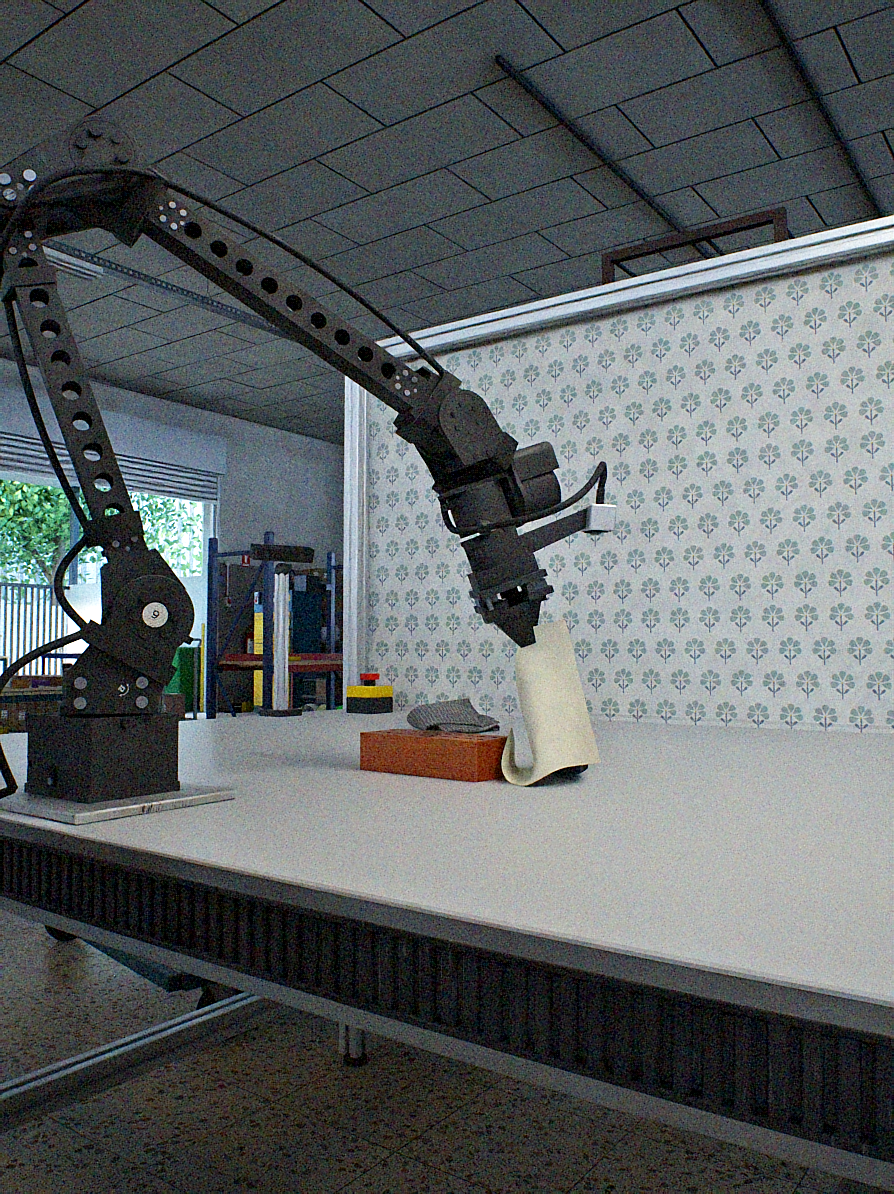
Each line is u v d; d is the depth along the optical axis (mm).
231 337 9578
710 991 359
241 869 552
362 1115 1711
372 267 7814
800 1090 334
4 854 655
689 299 1615
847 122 5564
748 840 628
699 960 387
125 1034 2066
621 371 1687
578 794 831
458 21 4686
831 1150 360
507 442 926
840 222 6912
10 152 5914
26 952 2619
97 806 712
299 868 551
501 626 926
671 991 361
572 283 8150
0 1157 1545
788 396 1507
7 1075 1852
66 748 747
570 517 931
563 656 956
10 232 746
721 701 1550
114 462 786
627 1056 371
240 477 12973
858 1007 340
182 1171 1515
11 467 10169
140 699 760
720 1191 1457
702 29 4731
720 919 445
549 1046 393
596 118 5571
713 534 1572
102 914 585
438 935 432
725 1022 351
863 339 1441
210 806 765
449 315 8963
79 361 778
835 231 1434
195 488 12235
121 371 10748
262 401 12103
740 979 372
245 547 13007
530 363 1803
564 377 1756
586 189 6491
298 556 1818
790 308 1510
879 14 4577
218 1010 1642
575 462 1735
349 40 4836
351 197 6582
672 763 1052
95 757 730
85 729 732
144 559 792
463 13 4624
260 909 499
